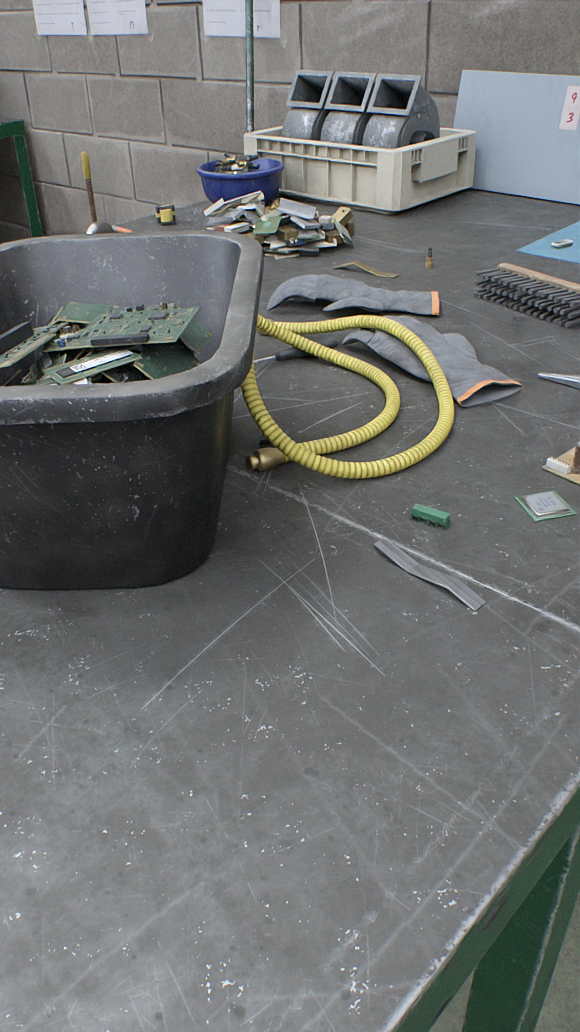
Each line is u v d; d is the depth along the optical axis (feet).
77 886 1.312
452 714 1.596
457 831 1.376
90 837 1.389
